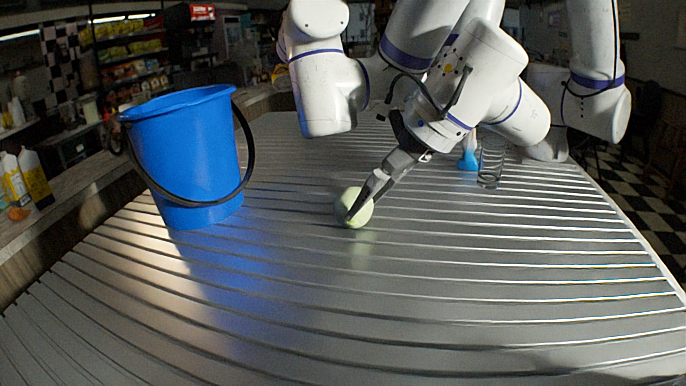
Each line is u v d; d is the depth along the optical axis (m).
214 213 0.598
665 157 2.145
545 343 0.302
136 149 0.501
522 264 0.441
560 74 0.654
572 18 0.480
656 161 2.320
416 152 0.439
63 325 0.342
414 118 0.410
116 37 2.193
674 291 0.296
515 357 0.296
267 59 0.618
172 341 0.355
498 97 0.358
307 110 0.470
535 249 0.468
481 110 0.370
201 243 0.547
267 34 5.852
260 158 0.925
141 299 0.409
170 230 0.589
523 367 0.281
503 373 0.284
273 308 0.405
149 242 0.550
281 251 0.521
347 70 0.470
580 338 0.292
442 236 0.531
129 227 0.603
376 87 0.490
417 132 0.410
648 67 2.284
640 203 1.844
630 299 0.326
